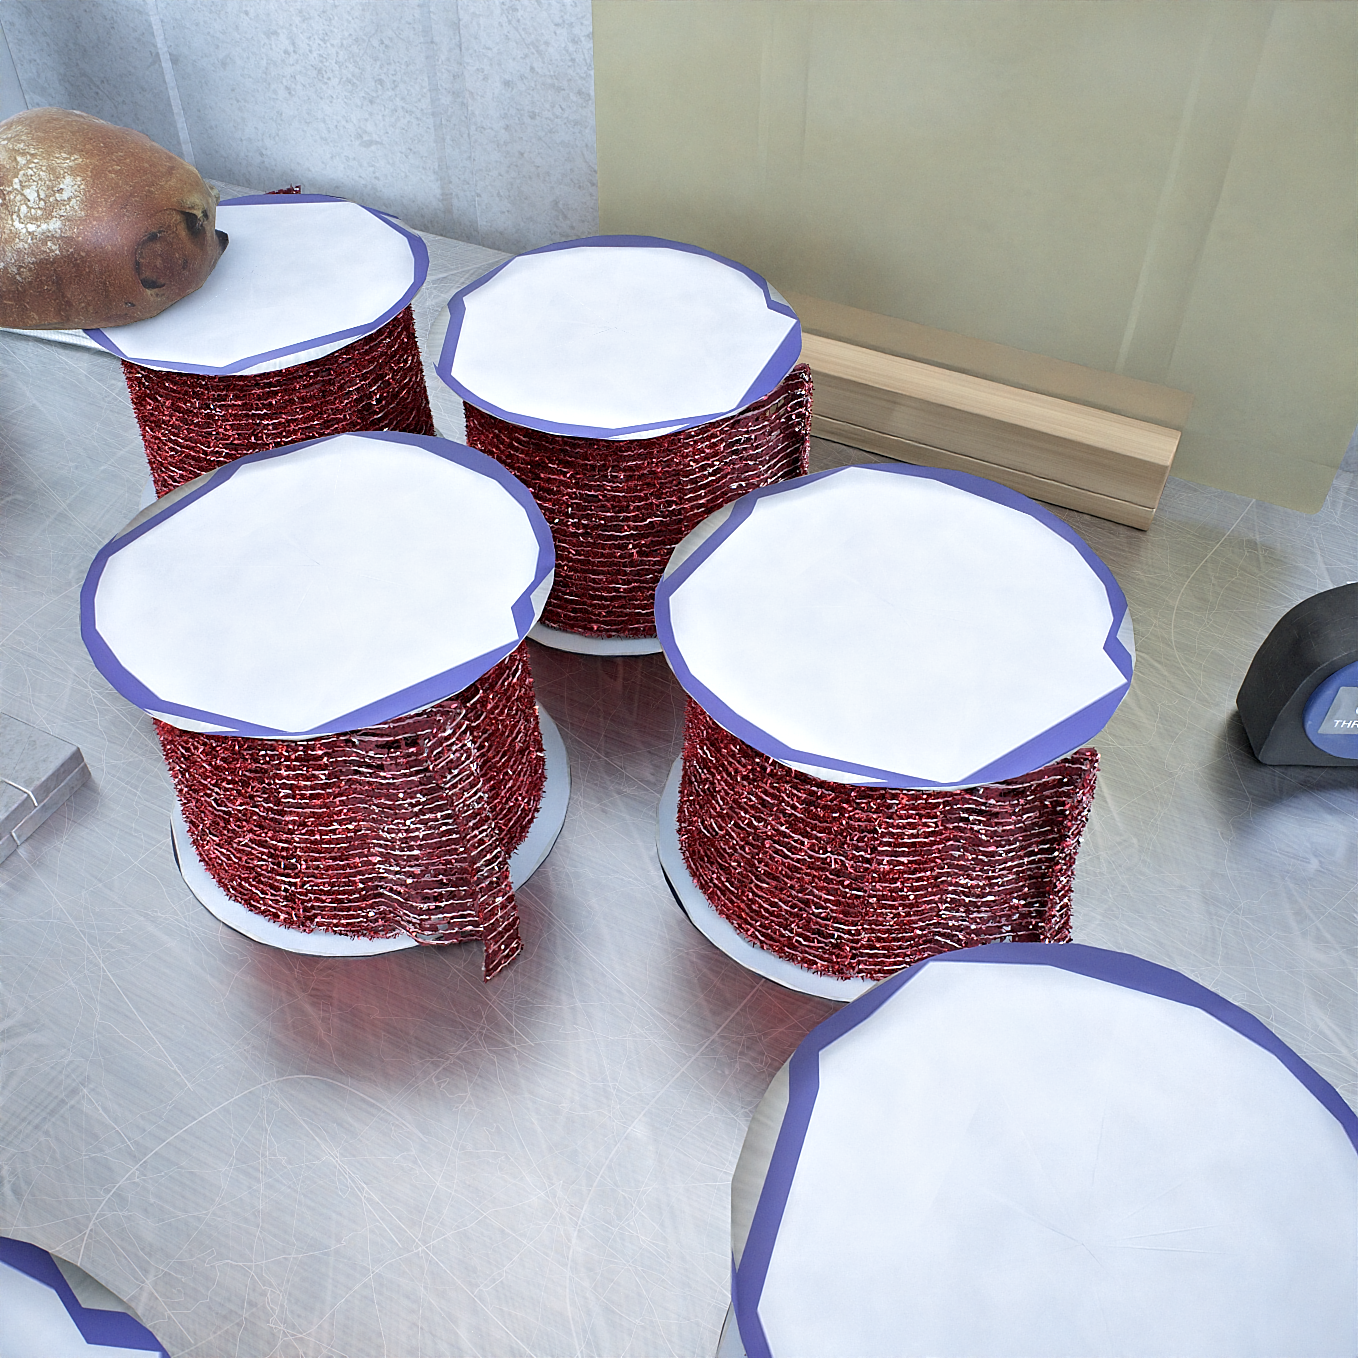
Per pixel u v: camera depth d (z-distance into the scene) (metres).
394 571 0.400
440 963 0.424
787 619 0.387
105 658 0.372
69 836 0.458
